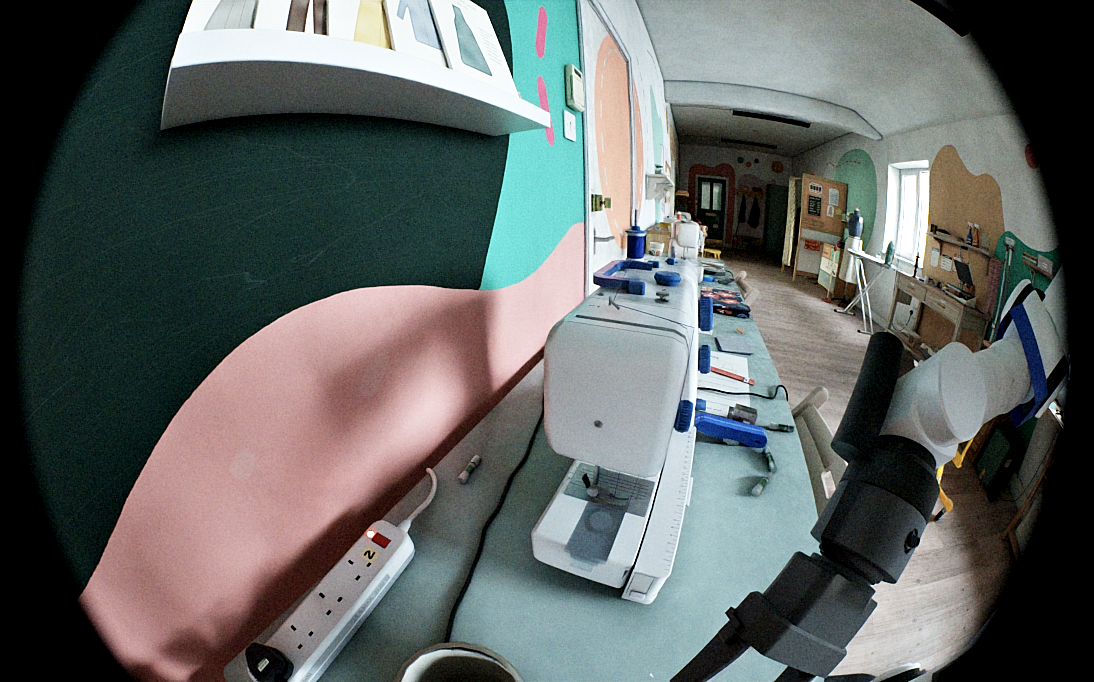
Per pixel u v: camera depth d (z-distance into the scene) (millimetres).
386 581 276
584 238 1095
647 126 2189
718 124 5141
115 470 83
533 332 836
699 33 1940
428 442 520
